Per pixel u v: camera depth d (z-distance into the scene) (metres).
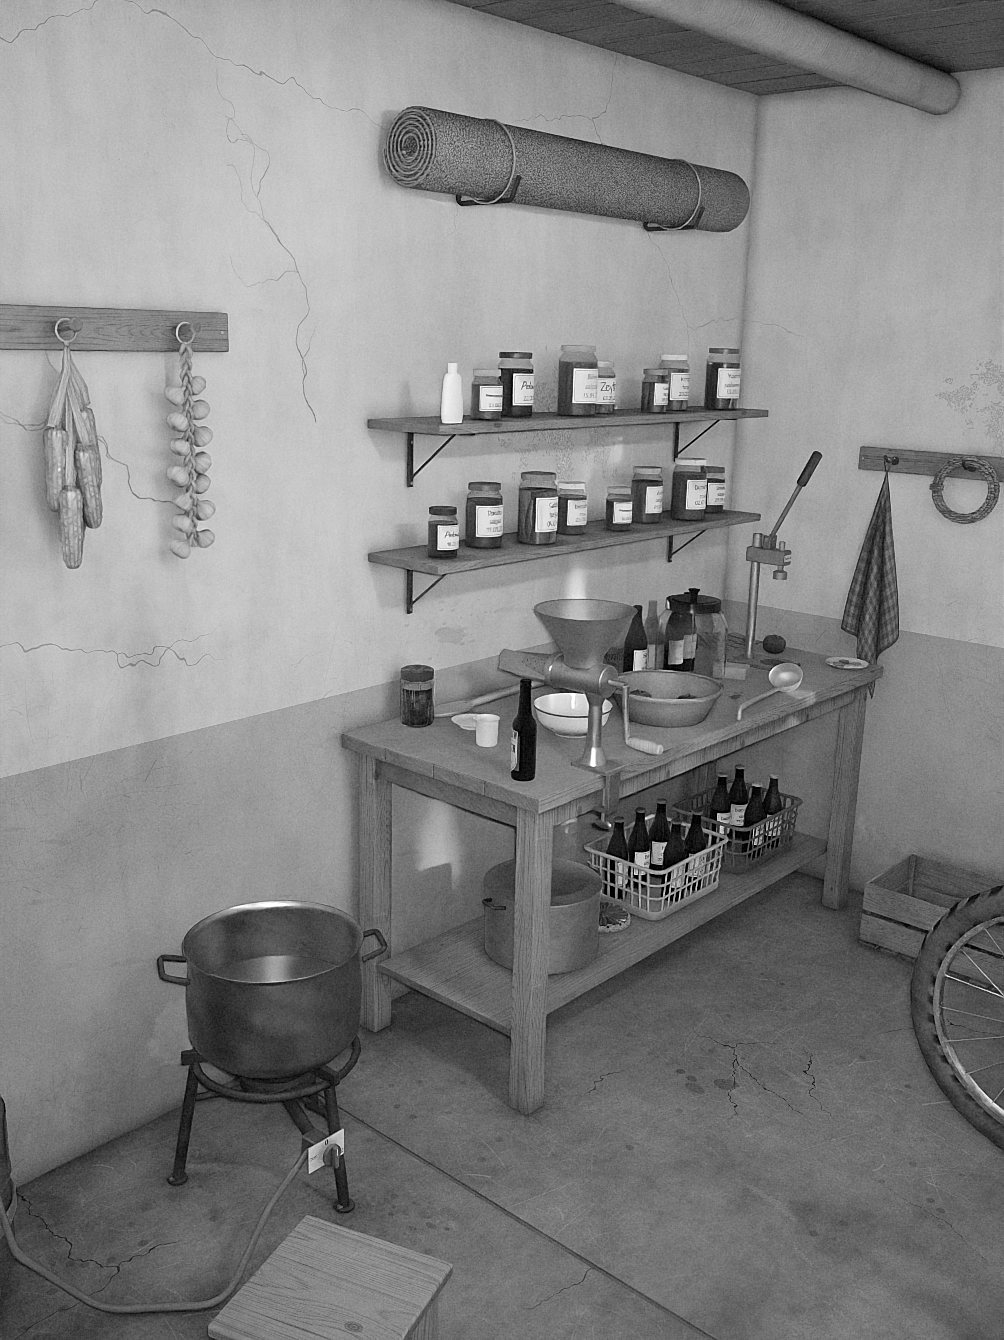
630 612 2.871
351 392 2.941
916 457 3.807
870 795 4.117
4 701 2.433
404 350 3.041
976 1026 3.381
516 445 3.407
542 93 3.234
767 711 3.394
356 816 3.209
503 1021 2.963
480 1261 2.474
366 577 3.083
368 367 2.966
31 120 2.267
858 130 3.772
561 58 3.263
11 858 2.505
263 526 2.821
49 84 2.280
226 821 2.896
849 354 3.909
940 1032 2.185
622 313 3.646
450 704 3.310
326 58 2.718
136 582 2.603
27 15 2.228
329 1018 2.531
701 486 3.730
